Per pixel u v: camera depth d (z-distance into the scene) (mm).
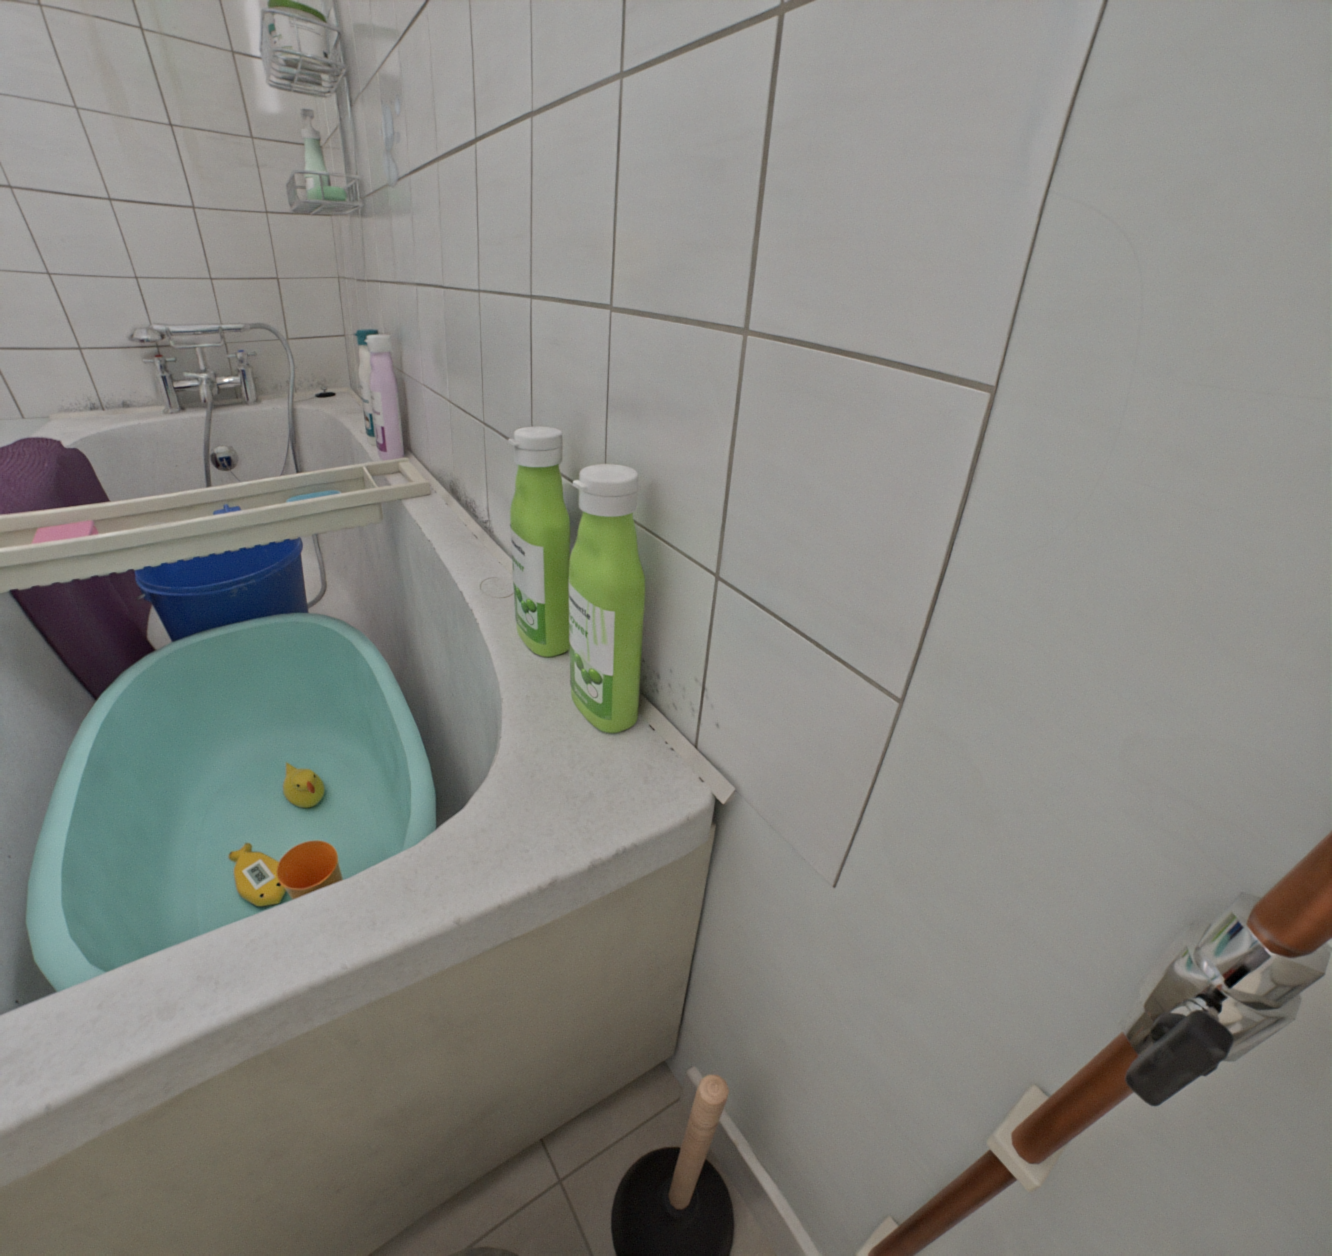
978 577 246
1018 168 187
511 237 530
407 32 642
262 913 321
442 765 921
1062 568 215
